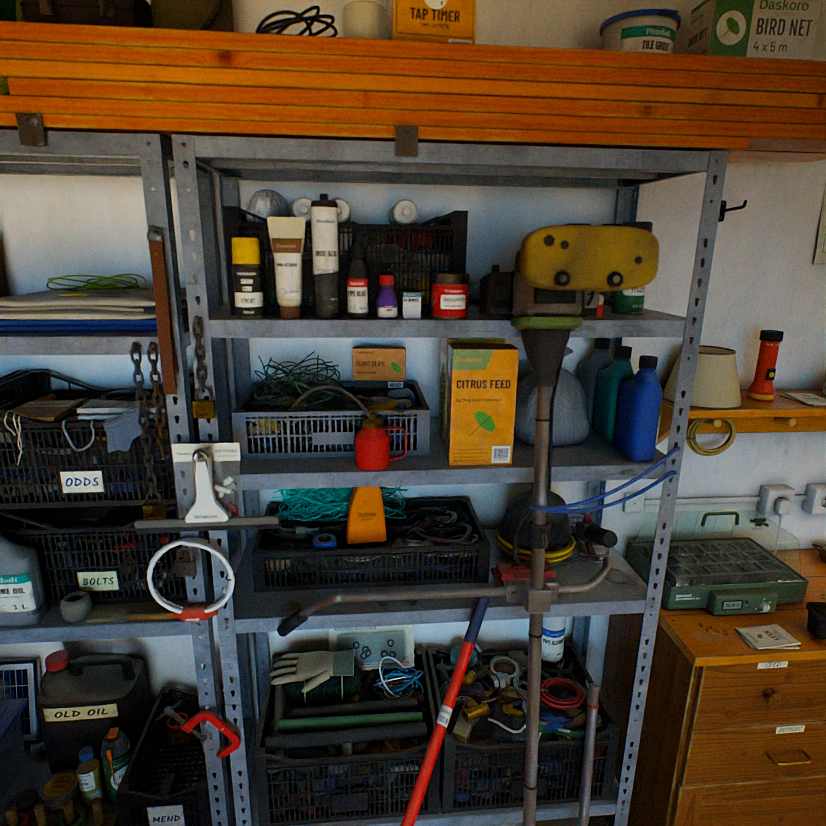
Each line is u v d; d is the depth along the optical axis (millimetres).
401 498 1650
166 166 1019
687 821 1484
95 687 1547
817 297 1604
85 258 1394
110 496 1240
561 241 936
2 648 1658
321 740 1434
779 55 1183
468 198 1442
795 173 1503
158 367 1482
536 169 1286
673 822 1484
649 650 1387
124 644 1693
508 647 1828
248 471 1184
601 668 1887
